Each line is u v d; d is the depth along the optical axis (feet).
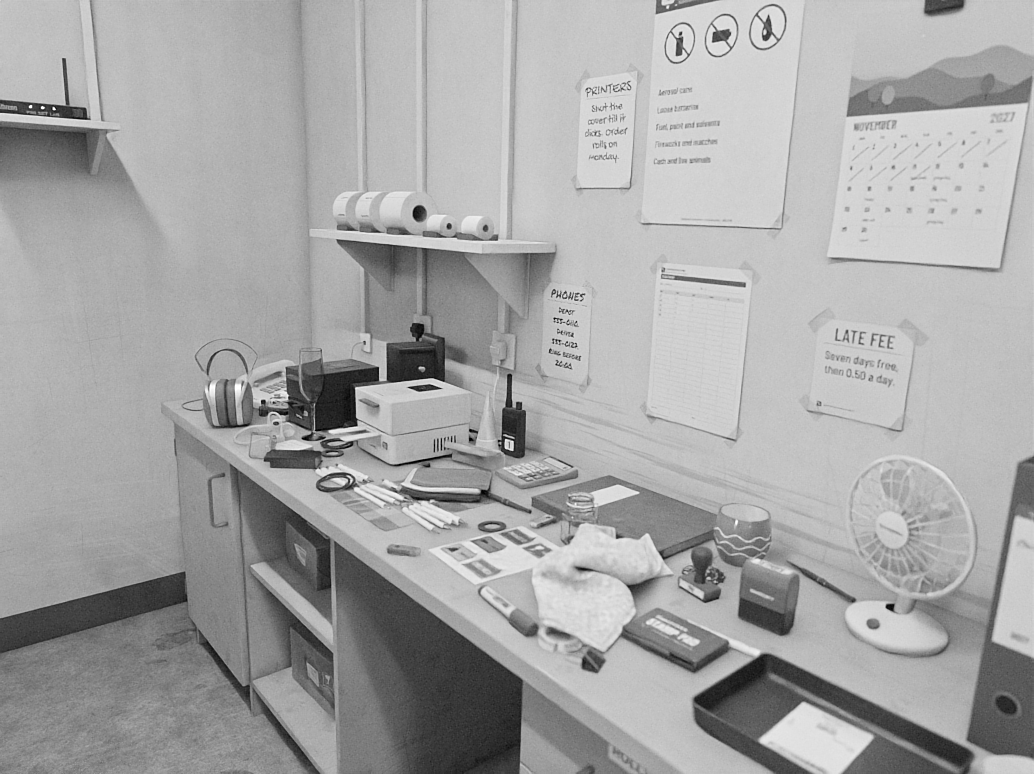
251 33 7.822
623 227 5.007
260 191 8.189
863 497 3.974
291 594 5.903
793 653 3.293
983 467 3.513
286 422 5.977
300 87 8.239
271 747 6.302
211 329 8.151
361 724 5.342
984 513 3.534
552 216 5.513
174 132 7.555
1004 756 2.410
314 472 5.354
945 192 3.485
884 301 3.765
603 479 5.179
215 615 6.947
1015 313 3.337
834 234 3.900
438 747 5.845
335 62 7.657
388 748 5.537
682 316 4.721
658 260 4.818
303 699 6.352
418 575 3.897
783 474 4.321
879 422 3.853
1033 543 2.515
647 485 5.128
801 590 3.853
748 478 4.504
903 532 3.266
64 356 7.338
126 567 8.082
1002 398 3.417
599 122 5.046
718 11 4.267
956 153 3.431
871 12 3.643
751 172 4.229
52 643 7.684
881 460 3.432
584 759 3.134
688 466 4.839
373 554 4.145
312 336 8.867
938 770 2.600
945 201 3.489
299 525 6.293
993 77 3.284
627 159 4.900
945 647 3.373
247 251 8.227
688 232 4.615
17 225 6.902
